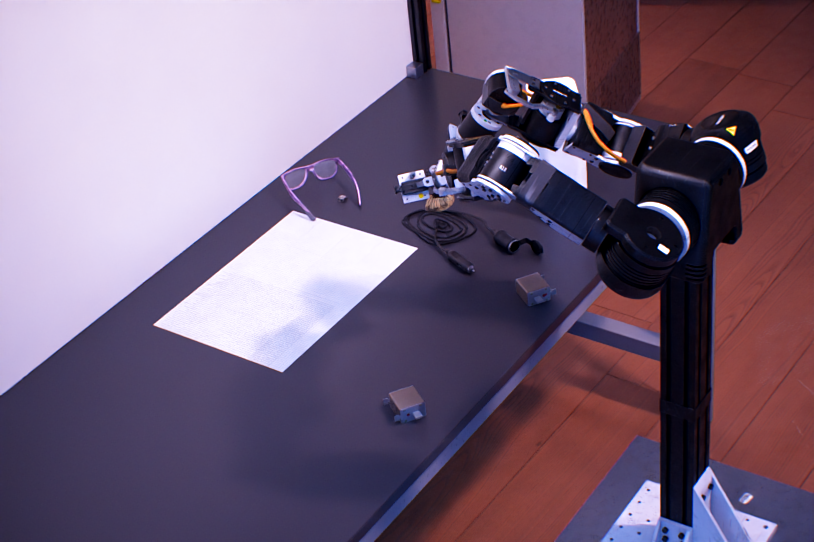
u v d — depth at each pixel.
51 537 2.490
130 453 2.639
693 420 2.544
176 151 3.027
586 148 2.586
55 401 2.771
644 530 2.781
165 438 2.663
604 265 2.248
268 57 3.186
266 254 3.084
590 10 4.389
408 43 3.594
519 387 3.900
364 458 2.576
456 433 2.627
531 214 3.112
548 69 4.474
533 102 2.589
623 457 2.955
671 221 2.253
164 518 2.503
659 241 2.220
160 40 2.908
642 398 3.822
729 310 4.070
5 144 2.656
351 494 2.509
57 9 2.674
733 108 4.899
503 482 3.629
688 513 2.664
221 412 2.705
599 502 2.864
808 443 3.635
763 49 5.193
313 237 3.117
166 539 2.464
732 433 3.688
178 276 3.051
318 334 2.859
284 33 3.209
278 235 3.135
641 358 3.946
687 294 2.429
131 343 2.890
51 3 2.659
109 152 2.873
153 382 2.790
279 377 2.768
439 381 2.718
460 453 3.723
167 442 2.654
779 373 3.848
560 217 2.233
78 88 2.765
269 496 2.523
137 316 2.957
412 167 3.297
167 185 3.030
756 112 4.867
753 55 5.165
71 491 2.575
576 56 4.411
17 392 2.802
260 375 2.778
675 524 2.687
